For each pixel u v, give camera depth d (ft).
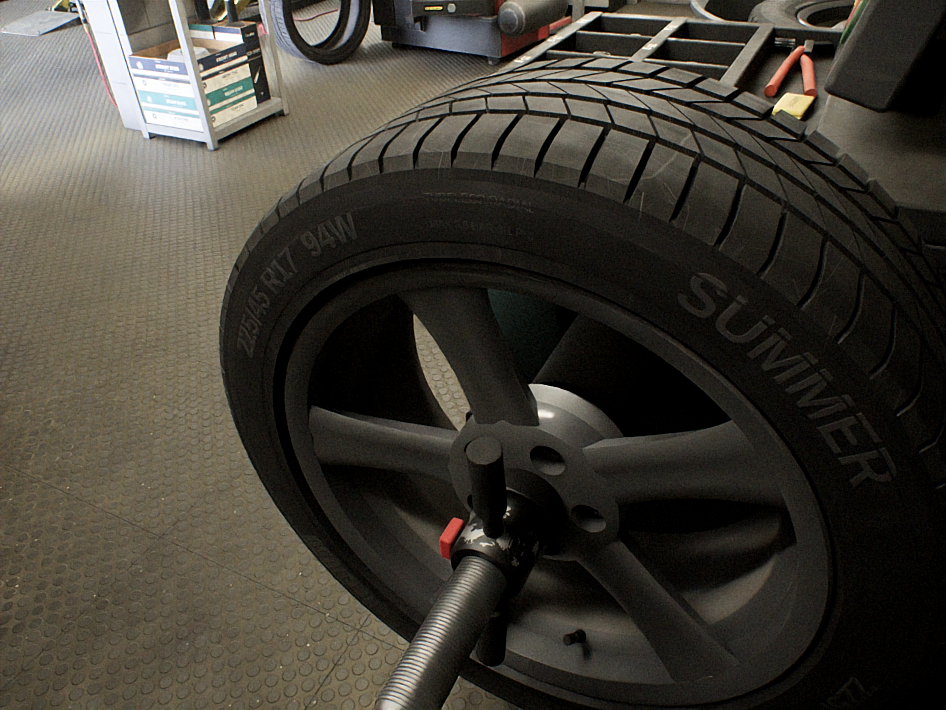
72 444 5.711
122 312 7.259
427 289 1.653
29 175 10.288
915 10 1.879
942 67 2.390
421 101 12.381
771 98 2.991
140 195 9.585
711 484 1.626
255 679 4.082
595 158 1.305
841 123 2.437
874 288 1.316
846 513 1.414
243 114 11.329
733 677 1.915
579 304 1.456
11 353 6.749
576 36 3.608
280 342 1.945
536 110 1.466
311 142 10.965
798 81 3.162
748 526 2.341
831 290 1.240
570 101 1.496
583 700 2.290
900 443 1.286
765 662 1.818
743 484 1.564
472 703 3.928
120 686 4.076
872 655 1.591
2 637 4.352
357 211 1.555
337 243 1.634
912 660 1.554
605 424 1.946
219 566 4.716
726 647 1.952
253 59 11.355
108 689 4.064
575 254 1.363
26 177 10.231
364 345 2.114
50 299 7.511
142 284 7.695
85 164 10.556
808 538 1.527
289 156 10.531
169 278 7.778
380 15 14.841
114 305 7.372
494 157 1.367
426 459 2.125
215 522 5.017
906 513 1.351
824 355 1.255
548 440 1.839
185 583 4.619
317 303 1.828
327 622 4.358
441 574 2.511
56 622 4.422
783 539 1.751
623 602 2.051
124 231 8.735
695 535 2.550
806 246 1.275
